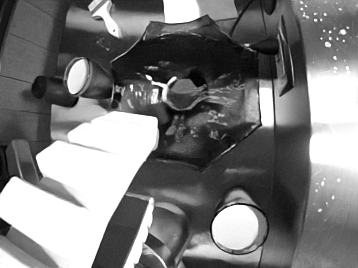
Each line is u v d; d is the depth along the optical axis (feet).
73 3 1.637
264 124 0.976
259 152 0.979
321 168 0.475
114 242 0.235
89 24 1.497
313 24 0.486
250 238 0.651
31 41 4.408
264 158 0.968
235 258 0.982
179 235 0.888
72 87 1.025
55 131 1.580
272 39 0.717
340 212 0.435
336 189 0.449
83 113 1.444
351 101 0.440
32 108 4.739
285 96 0.746
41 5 4.457
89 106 1.422
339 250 0.417
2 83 3.681
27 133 4.576
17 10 3.691
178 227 0.936
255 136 0.992
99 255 0.208
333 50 0.462
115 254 0.215
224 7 1.058
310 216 0.475
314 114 0.491
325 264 0.430
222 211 0.700
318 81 0.486
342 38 0.446
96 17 1.435
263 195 0.956
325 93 0.477
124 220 0.279
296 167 0.601
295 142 0.627
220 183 1.049
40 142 5.055
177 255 0.771
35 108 4.850
